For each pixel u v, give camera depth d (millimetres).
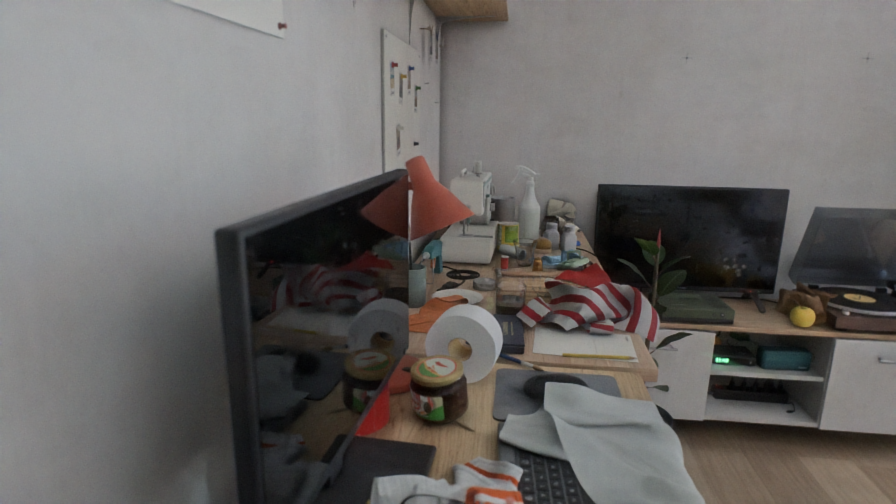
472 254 1814
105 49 453
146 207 514
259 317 424
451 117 2393
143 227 511
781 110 2201
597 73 2268
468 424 879
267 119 755
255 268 414
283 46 795
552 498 688
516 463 760
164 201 540
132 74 487
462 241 1810
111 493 482
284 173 818
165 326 550
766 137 2232
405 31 1619
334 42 1010
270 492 457
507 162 2404
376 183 702
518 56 2297
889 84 2124
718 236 2207
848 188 2231
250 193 716
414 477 709
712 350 2032
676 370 2069
